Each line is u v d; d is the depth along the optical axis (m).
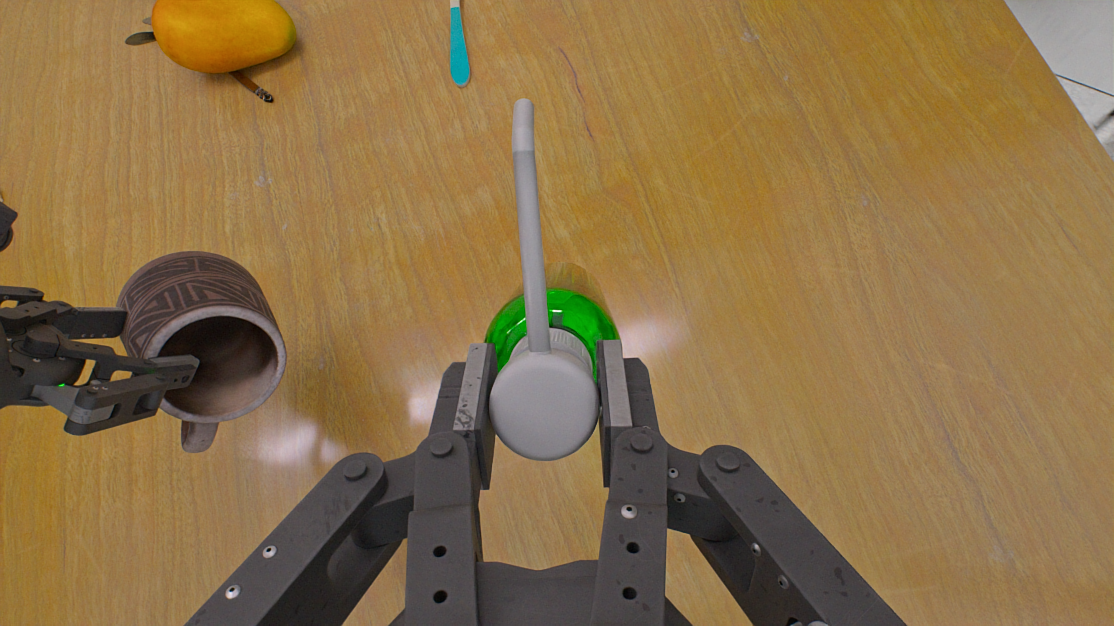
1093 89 1.269
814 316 0.580
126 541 0.567
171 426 0.598
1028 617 0.491
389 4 0.739
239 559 0.554
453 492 0.128
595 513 0.542
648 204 0.630
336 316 0.620
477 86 0.691
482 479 0.155
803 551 0.114
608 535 0.113
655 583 0.105
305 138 0.689
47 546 0.572
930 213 0.602
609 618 0.100
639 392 0.160
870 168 0.622
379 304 0.620
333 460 0.575
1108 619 0.485
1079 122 0.620
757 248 0.606
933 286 0.580
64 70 0.750
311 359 0.608
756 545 0.117
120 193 0.687
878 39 0.669
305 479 0.572
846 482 0.533
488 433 0.158
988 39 0.658
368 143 0.680
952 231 0.595
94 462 0.593
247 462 0.581
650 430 0.141
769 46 0.677
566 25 0.708
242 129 0.700
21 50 0.767
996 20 0.664
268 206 0.666
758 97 0.658
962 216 0.599
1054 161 0.609
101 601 0.553
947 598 0.500
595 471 0.553
